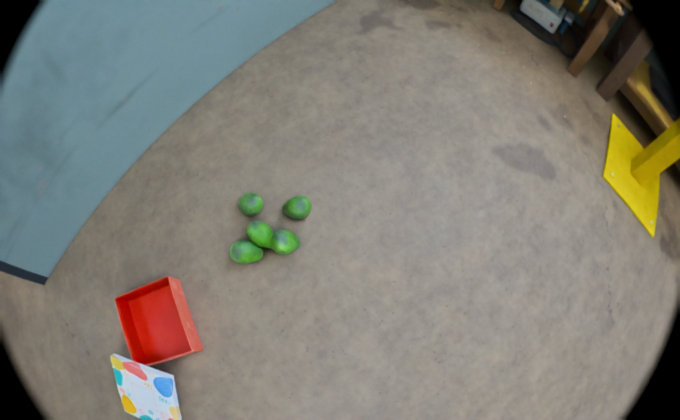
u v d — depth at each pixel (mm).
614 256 910
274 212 977
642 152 947
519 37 1264
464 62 1180
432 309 882
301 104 1101
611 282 877
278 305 889
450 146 1048
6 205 575
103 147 865
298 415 784
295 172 1018
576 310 855
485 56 1199
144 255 931
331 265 926
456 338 851
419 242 945
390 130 1066
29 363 753
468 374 813
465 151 1043
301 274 918
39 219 741
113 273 908
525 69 1187
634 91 953
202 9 830
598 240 933
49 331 818
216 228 961
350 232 956
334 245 944
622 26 1022
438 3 1318
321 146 1047
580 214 968
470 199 988
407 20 1260
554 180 1011
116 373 725
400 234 954
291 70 1155
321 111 1091
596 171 1028
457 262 924
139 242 945
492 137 1063
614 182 999
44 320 830
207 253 936
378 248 941
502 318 864
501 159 1035
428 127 1072
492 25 1280
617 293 861
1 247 601
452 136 1061
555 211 973
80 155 792
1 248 602
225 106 1106
